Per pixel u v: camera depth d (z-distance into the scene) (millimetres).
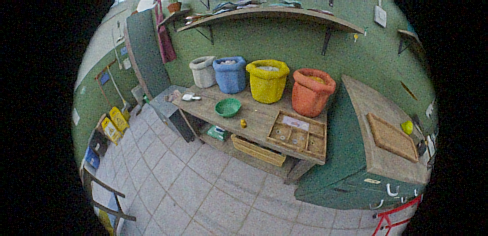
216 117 593
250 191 850
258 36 596
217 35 685
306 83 451
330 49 458
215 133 1018
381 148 167
